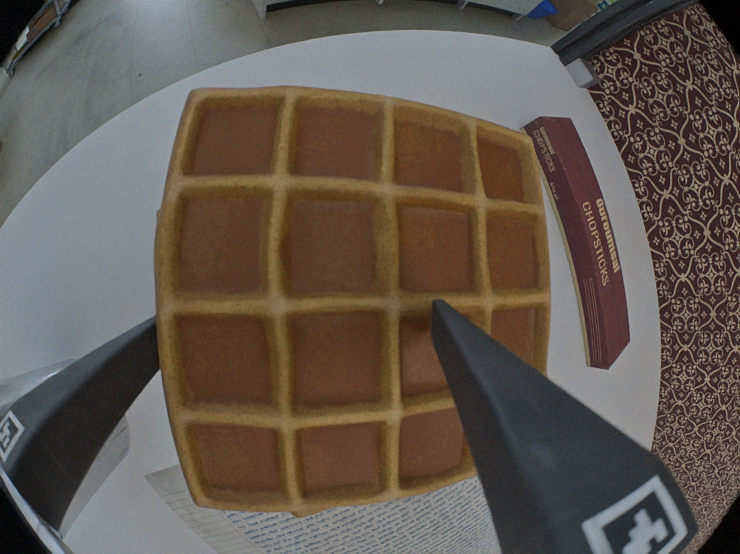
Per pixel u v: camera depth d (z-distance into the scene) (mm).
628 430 304
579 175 225
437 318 93
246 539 152
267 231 91
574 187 220
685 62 109
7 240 97
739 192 116
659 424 345
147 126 153
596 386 264
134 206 151
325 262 100
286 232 95
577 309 254
